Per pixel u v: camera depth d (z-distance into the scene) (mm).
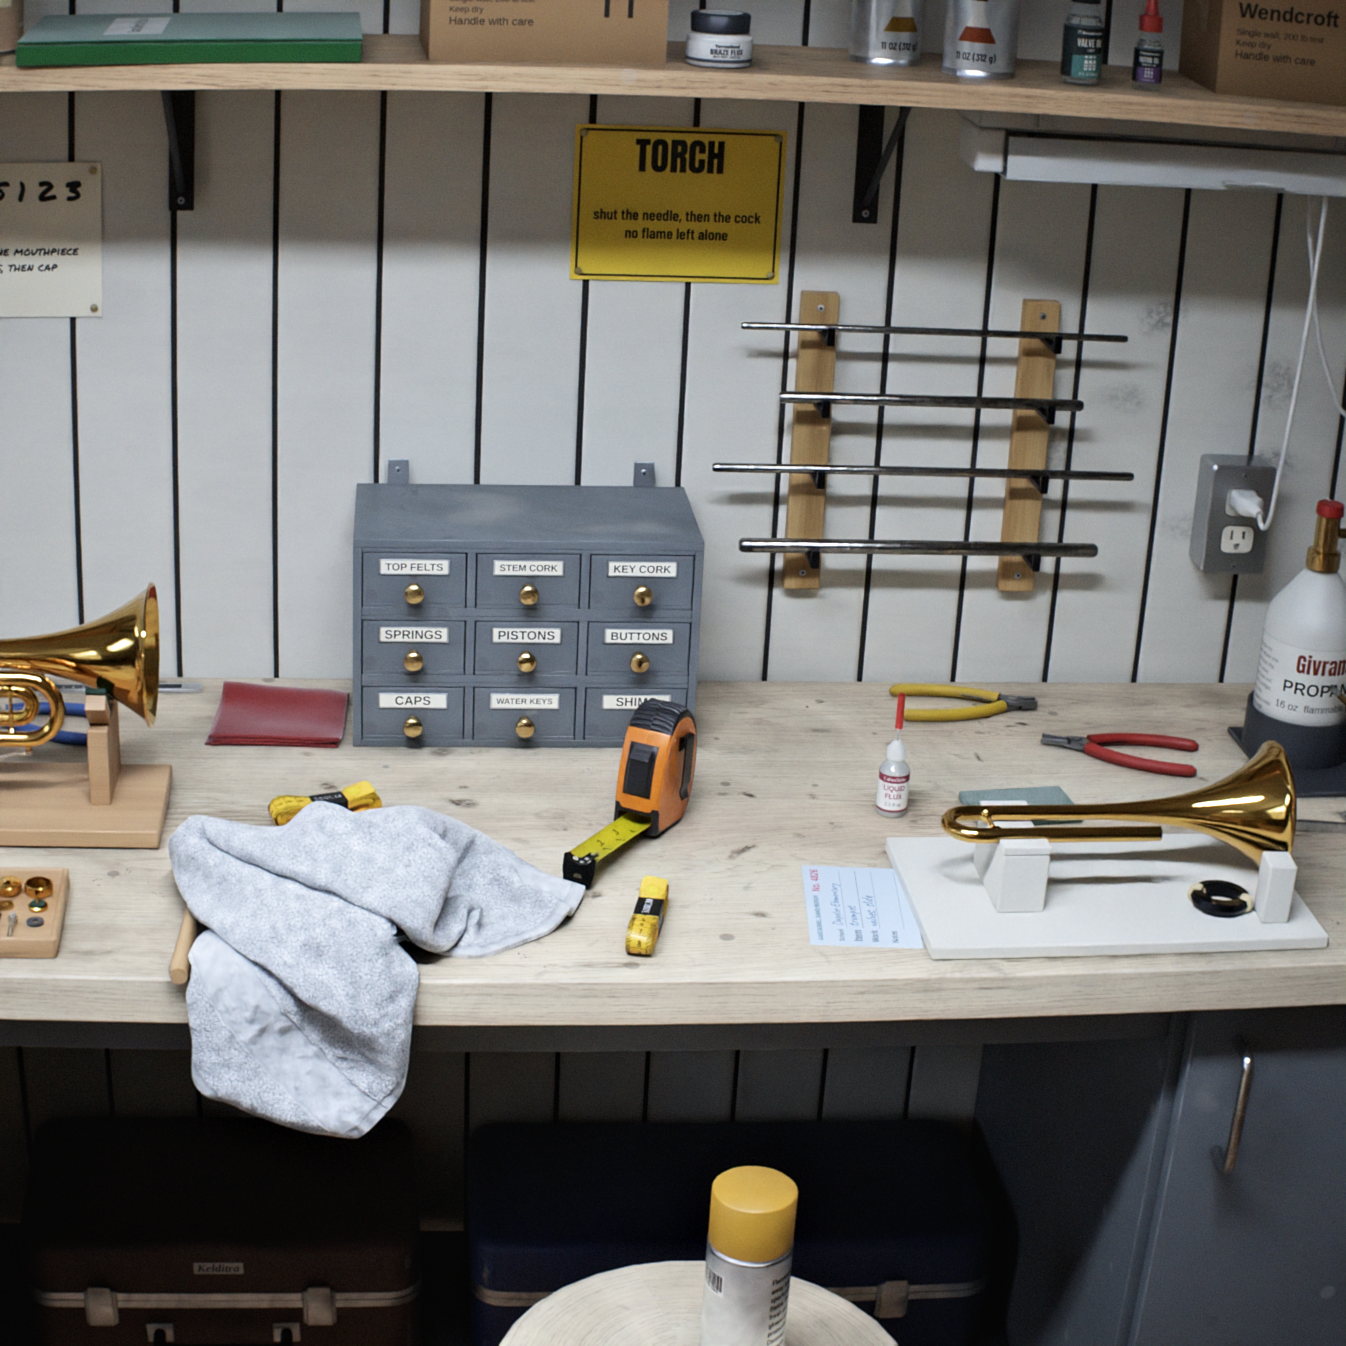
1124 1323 2044
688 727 2045
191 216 2167
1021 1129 2403
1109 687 2414
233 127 2141
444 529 2148
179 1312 2279
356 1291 2296
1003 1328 2444
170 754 2146
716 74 1927
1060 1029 1930
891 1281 2341
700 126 2188
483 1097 2544
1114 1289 2062
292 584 2309
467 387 2256
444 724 2186
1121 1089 2068
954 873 1971
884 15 2020
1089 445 2343
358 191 2175
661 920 1880
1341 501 2394
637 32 1946
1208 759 2250
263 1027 1764
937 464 2334
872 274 2257
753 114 2188
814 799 2127
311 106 2141
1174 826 2104
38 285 2172
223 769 2122
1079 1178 2188
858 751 2232
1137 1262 2019
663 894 1891
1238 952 1881
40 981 1751
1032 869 1894
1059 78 2041
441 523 2164
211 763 2132
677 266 2233
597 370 2264
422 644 2155
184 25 1964
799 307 2261
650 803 2020
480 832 1906
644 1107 2572
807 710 2320
